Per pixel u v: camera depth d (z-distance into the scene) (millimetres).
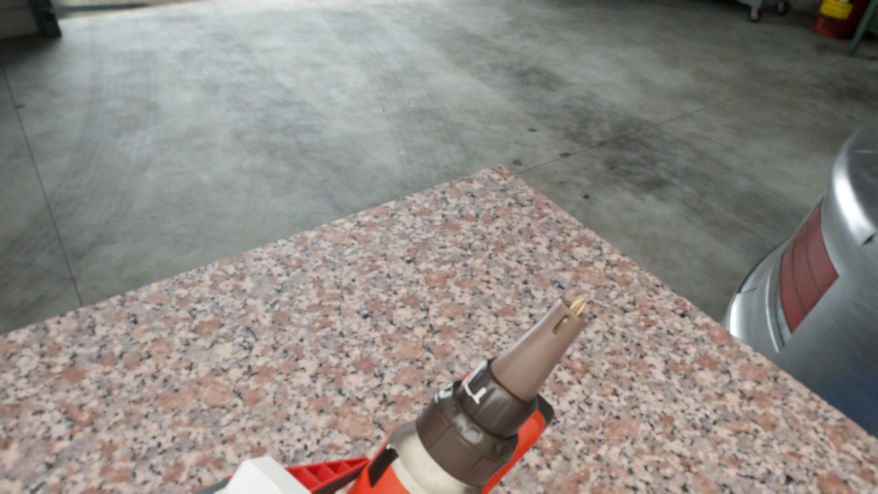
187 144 3046
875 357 998
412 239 1134
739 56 4346
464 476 340
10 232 2463
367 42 4173
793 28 4866
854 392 1032
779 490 784
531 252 1124
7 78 3482
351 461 375
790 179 3102
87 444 781
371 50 4072
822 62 4344
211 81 3593
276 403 843
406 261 1086
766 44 4559
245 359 899
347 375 887
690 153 3249
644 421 854
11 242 2417
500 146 3198
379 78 3748
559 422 845
